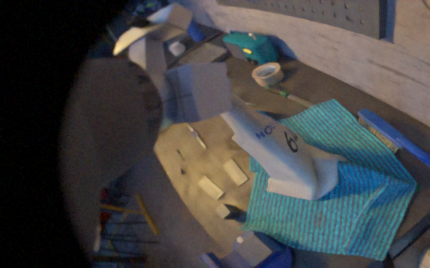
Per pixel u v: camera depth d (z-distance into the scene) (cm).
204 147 60.2
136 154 9.2
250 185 55.6
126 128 7.5
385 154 57.6
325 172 52.1
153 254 112.7
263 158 41.6
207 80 13.4
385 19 34.5
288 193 52.6
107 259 68.3
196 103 12.8
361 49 48.7
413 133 60.9
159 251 114.5
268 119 32.5
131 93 7.4
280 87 70.2
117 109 6.6
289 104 66.6
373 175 51.7
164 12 7.7
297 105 66.3
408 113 63.3
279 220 51.1
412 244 59.2
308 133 61.1
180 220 127.2
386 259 62.6
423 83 47.0
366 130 59.7
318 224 50.4
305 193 51.0
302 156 42.2
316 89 68.9
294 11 43.9
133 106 7.7
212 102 14.5
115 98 6.3
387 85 57.0
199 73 12.4
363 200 52.7
